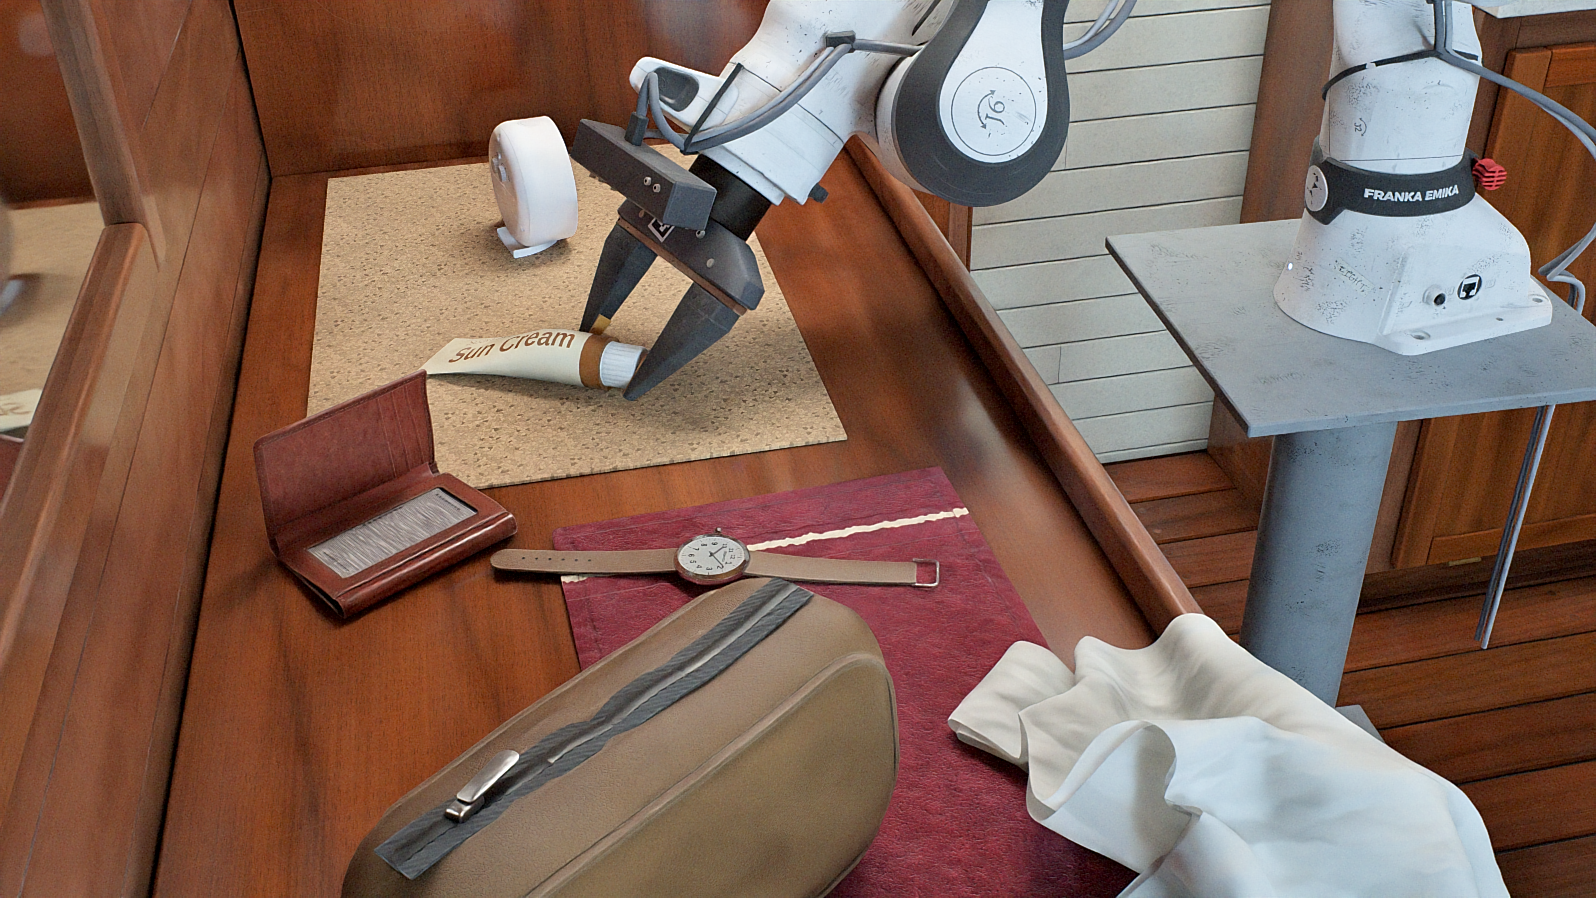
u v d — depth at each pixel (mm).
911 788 698
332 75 1279
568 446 944
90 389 612
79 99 691
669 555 836
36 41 636
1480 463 1999
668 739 554
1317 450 1374
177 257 906
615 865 520
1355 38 1206
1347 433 1355
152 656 731
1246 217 2269
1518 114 1724
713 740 560
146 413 783
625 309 1090
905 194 1175
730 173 957
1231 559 2271
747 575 831
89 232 677
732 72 939
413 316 1089
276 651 794
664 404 982
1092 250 2270
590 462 929
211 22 1133
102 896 608
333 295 1119
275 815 699
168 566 785
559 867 509
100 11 708
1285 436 1399
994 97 865
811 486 907
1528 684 2032
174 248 901
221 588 839
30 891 531
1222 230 1466
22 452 549
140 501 748
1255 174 2225
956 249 1489
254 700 763
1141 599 795
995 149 871
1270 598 1480
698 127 943
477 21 1281
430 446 904
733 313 939
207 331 966
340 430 847
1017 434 949
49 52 653
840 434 948
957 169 878
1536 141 1754
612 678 584
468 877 498
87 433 595
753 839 565
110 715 651
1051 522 872
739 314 935
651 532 865
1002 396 986
